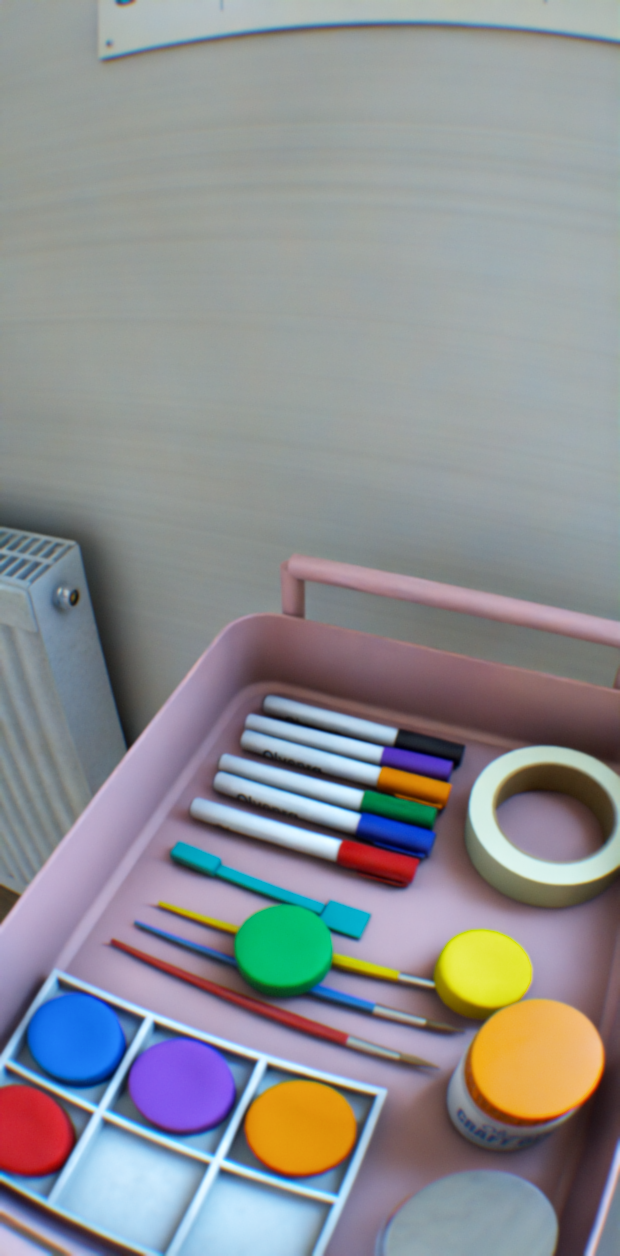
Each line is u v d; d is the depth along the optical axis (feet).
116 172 1.429
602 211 1.144
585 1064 0.806
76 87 1.309
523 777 1.439
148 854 1.366
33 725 2.215
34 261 1.643
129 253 1.550
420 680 1.587
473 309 1.366
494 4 0.937
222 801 1.476
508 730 1.575
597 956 1.152
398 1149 0.895
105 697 2.320
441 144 1.179
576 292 1.263
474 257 1.300
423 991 1.128
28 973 1.073
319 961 1.107
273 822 1.380
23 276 1.681
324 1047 1.049
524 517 1.592
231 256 1.477
